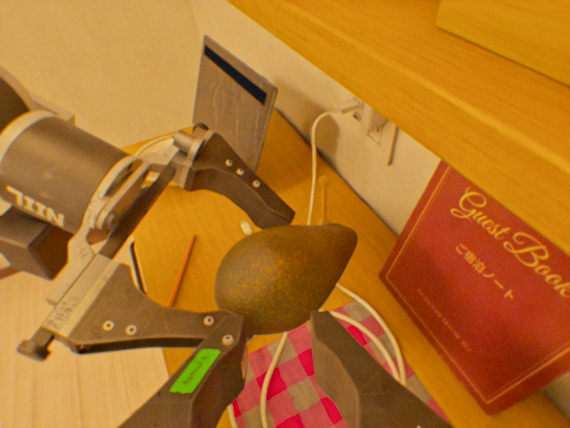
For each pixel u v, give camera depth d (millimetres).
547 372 269
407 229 377
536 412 332
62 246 234
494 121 82
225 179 235
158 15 1094
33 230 211
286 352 386
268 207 229
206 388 122
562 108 84
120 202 178
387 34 120
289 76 639
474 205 299
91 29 1038
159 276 466
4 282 1453
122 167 179
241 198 242
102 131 1256
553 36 89
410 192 440
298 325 201
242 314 188
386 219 520
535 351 275
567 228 75
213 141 238
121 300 160
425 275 366
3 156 163
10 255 220
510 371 298
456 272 330
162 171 217
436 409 338
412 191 435
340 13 138
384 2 144
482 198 291
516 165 81
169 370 381
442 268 344
